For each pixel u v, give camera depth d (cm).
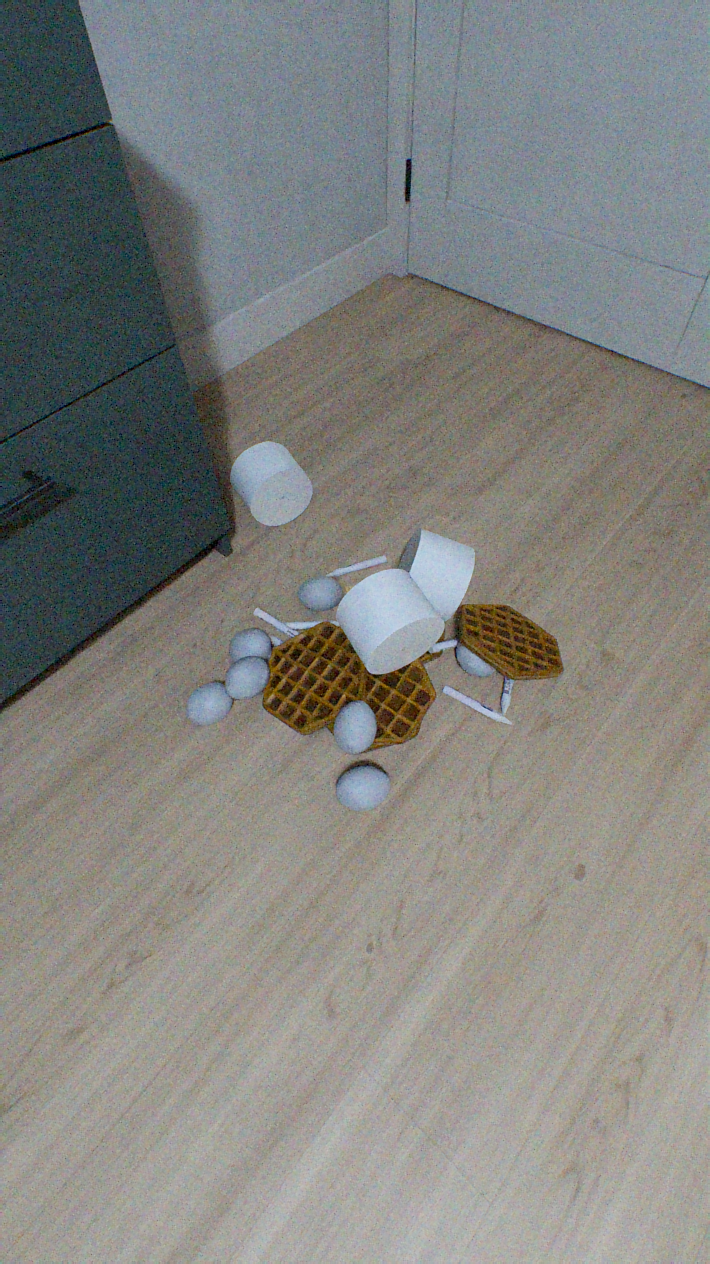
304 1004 75.8
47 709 100.3
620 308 144.6
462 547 99.2
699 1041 72.6
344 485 128.9
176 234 125.7
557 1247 63.0
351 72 136.6
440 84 139.4
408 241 171.8
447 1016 74.7
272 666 99.9
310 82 130.4
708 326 134.6
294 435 138.8
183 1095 71.0
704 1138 67.6
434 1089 70.7
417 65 140.0
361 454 134.4
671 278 133.4
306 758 94.3
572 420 139.2
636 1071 71.1
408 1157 67.3
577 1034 73.3
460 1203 65.1
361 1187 66.0
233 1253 63.4
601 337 152.1
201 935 80.5
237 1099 70.6
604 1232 63.6
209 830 88.4
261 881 84.2
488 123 138.8
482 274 162.6
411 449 135.0
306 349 158.5
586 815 88.2
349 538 120.3
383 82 144.6
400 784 91.5
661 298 137.3
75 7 55.1
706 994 75.3
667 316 138.9
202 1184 66.5
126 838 88.0
